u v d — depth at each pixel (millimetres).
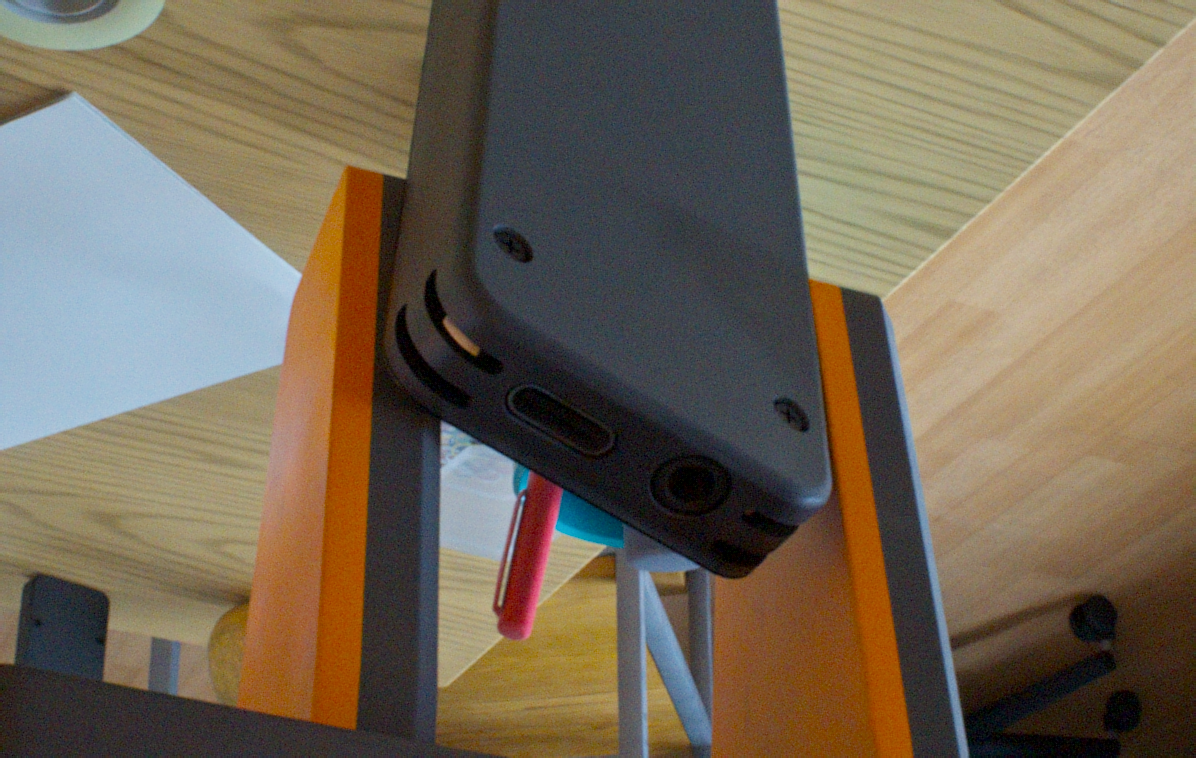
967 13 572
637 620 2021
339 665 146
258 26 574
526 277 163
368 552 154
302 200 644
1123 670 2977
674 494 168
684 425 164
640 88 196
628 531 586
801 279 191
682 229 183
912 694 163
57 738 124
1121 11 571
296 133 615
